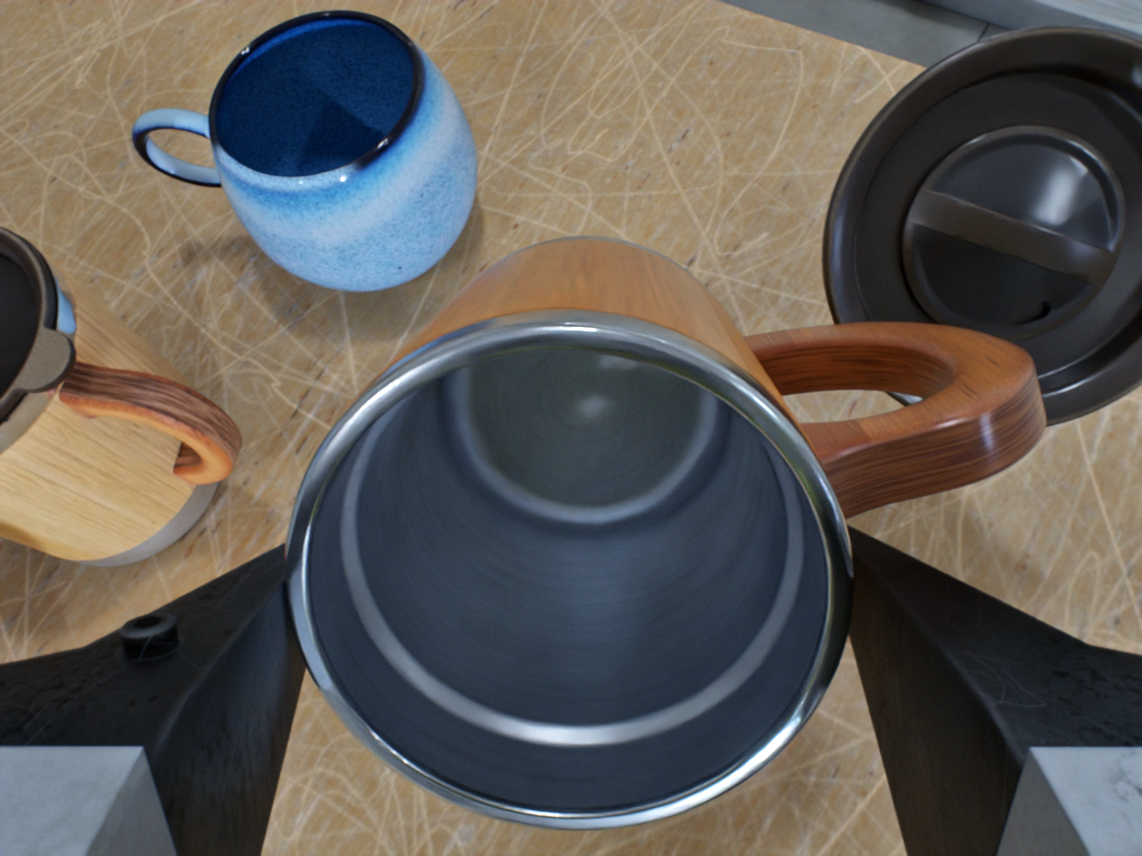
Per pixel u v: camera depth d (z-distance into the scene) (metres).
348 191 0.301
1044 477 0.307
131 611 0.336
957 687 0.095
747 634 0.141
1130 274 0.188
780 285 0.351
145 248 0.404
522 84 0.410
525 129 0.399
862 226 0.189
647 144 0.386
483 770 0.135
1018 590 0.294
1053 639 0.102
